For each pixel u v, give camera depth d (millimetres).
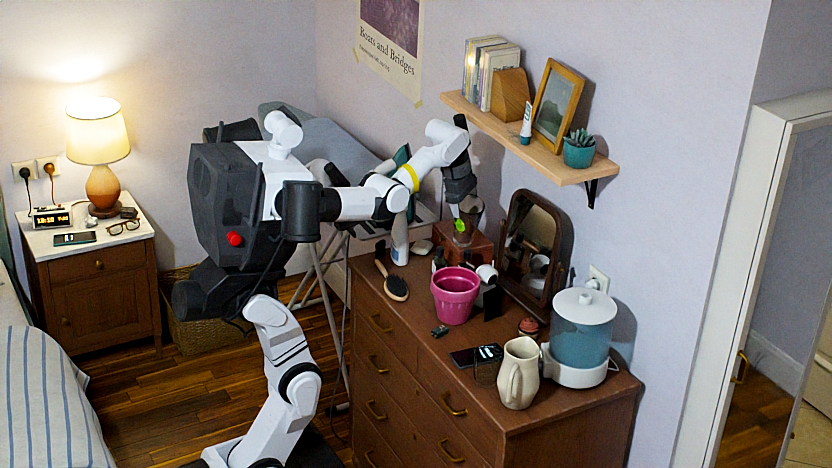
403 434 3250
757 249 2395
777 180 2295
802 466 3851
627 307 2854
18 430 2995
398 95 3775
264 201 2725
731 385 2587
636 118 2649
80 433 3007
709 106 2413
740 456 2775
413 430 3176
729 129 2374
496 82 2937
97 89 3974
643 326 2810
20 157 3954
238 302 2928
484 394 2760
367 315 3296
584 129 2849
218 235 2746
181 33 4030
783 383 2706
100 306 3996
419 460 3185
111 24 3883
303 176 2774
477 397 2748
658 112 2571
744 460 2795
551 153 2794
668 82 2517
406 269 3267
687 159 2517
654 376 2815
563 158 2743
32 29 3753
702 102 2431
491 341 2962
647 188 2671
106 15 3858
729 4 2292
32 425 3016
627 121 2683
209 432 3886
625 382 2826
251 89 4288
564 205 3011
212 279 2883
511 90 2938
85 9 3811
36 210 3903
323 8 4185
